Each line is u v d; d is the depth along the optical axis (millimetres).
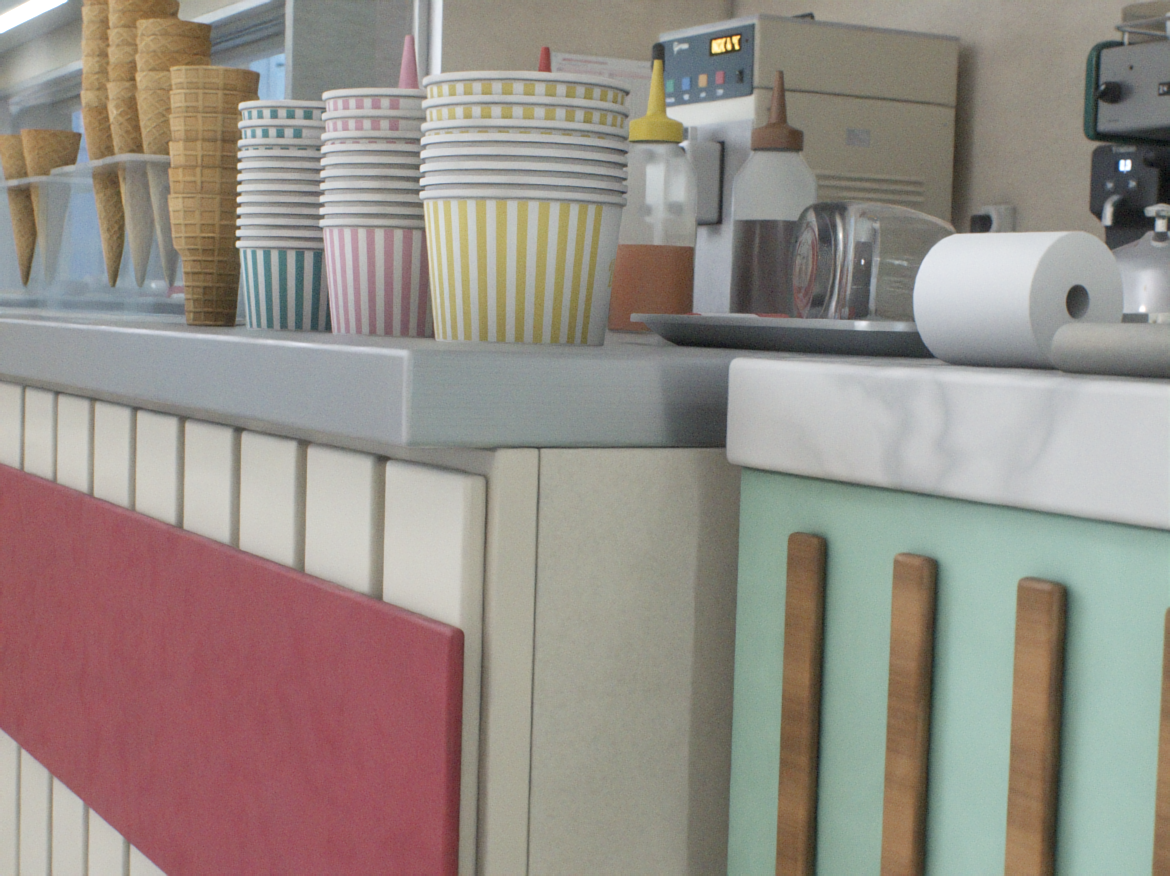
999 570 632
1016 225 4149
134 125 1376
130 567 1103
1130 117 3110
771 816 745
